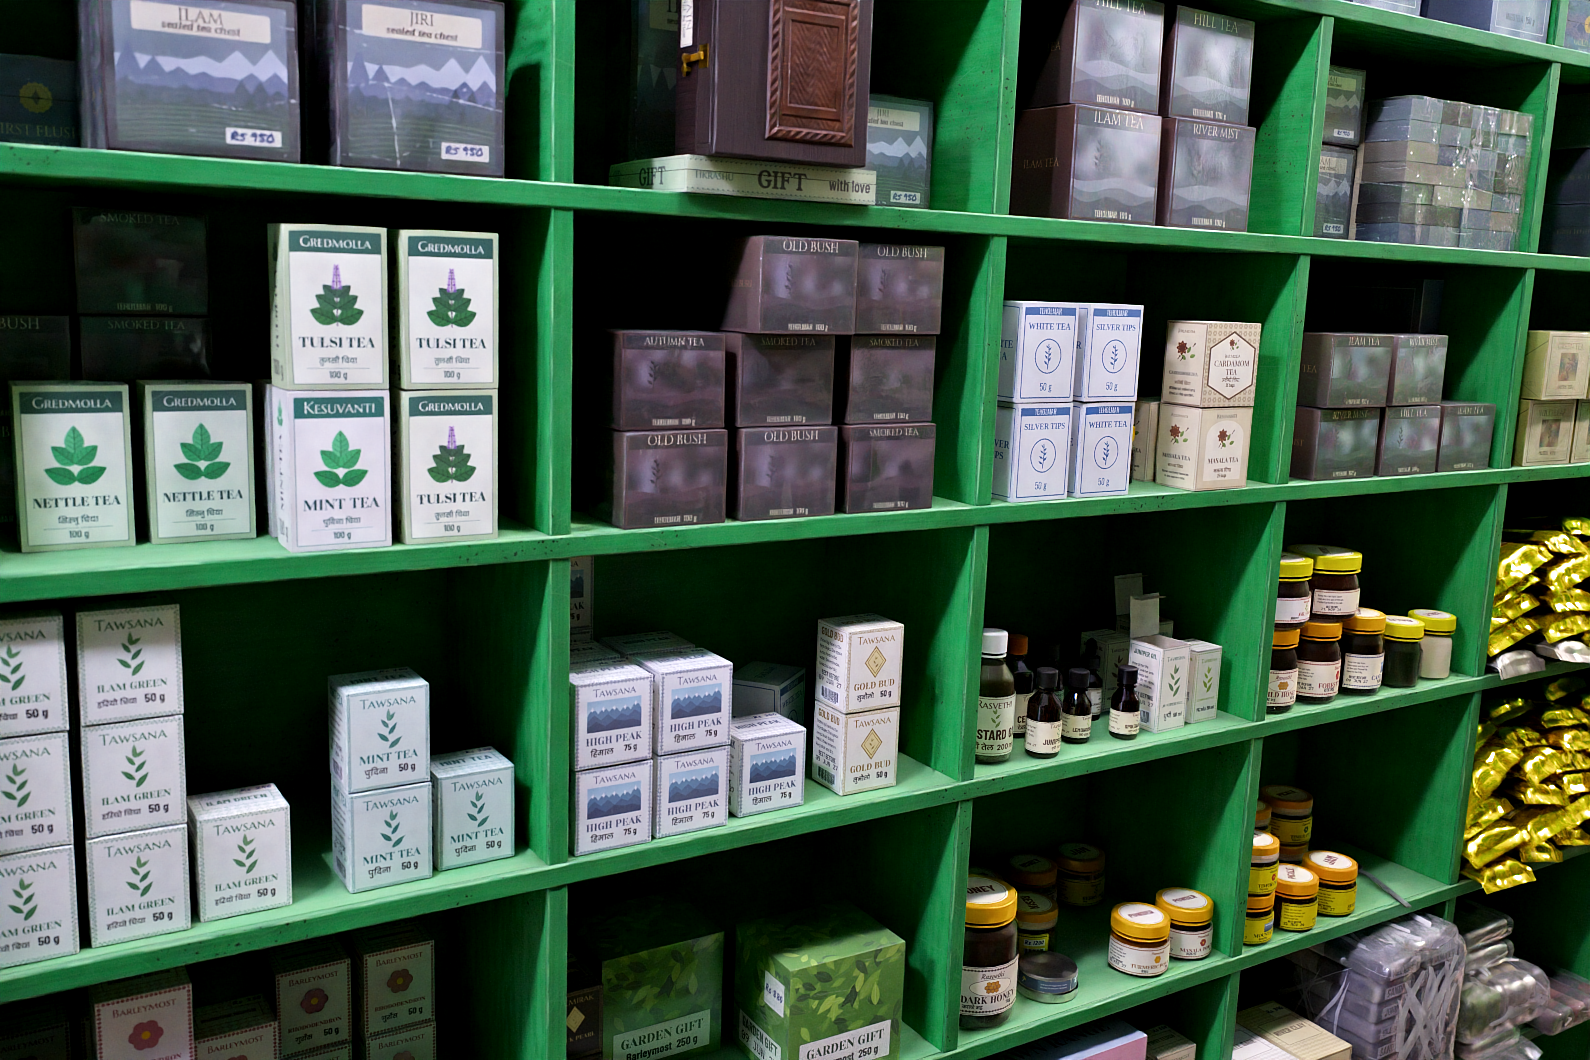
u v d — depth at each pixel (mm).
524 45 1112
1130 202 1413
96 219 1081
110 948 1012
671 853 1238
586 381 1233
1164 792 1776
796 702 1431
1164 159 1443
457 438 1079
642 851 1222
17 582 928
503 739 1253
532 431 1148
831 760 1372
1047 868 1782
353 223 1262
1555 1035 2276
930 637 1440
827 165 1189
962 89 1343
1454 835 1922
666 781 1238
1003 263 1330
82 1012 1172
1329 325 1982
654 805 1242
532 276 1127
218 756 1277
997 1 1293
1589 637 1998
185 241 1117
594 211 1143
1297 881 1770
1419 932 1914
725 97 1112
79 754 1004
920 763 1465
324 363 1018
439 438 1072
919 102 1358
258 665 1282
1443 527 1908
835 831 1617
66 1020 1159
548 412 1116
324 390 1021
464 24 1029
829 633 1361
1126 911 1667
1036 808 1850
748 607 1557
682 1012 1421
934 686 1439
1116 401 1451
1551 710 2051
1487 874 1923
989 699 1451
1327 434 1640
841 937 1428
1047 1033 1540
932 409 1413
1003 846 1830
